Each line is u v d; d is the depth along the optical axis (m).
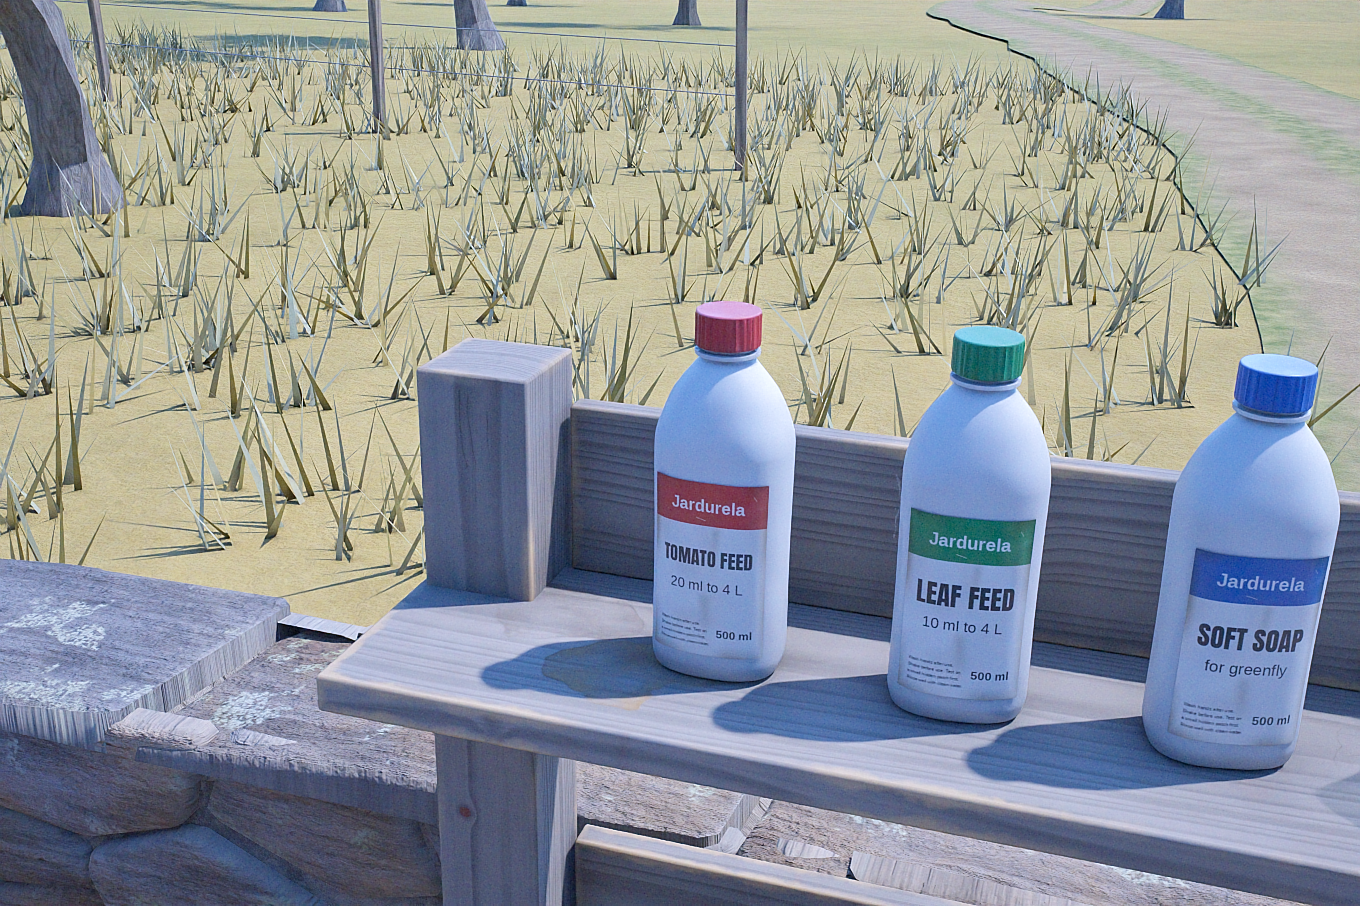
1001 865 1.097
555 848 0.970
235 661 1.388
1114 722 0.756
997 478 0.698
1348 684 0.788
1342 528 0.761
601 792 1.155
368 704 0.783
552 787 0.949
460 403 0.842
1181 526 0.687
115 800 1.279
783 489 0.752
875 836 1.133
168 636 1.384
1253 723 0.699
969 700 0.741
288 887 1.273
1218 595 0.680
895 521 0.837
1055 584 0.820
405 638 0.828
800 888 0.945
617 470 0.882
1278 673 0.690
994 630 0.725
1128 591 0.808
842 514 0.846
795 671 0.800
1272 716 0.698
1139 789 0.699
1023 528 0.706
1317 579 0.675
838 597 0.865
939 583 0.722
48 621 1.415
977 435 0.698
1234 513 0.666
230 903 1.283
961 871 1.087
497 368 0.846
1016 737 0.741
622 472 0.882
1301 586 0.674
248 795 1.250
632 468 0.879
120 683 1.302
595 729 0.743
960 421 0.701
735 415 0.733
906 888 1.063
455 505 0.867
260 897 1.270
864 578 0.856
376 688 0.778
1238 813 0.682
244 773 1.225
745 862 0.969
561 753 0.754
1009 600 0.720
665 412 0.752
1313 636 0.691
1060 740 0.739
